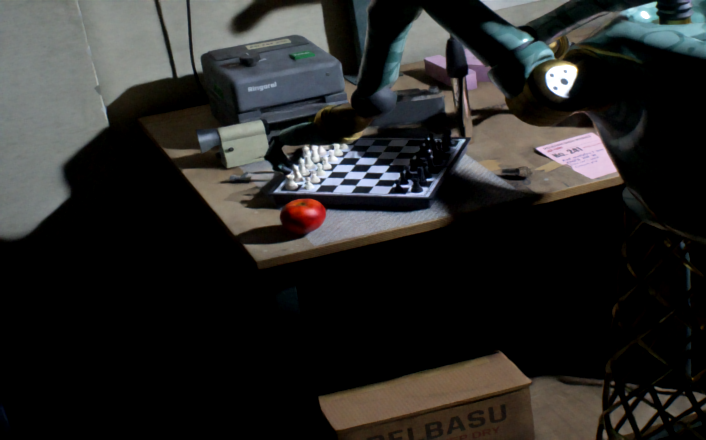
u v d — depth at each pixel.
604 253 2.726
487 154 2.222
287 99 2.341
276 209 2.105
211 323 2.750
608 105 1.658
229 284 2.796
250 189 2.192
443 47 2.743
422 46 2.728
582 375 2.549
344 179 2.129
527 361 2.624
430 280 2.946
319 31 2.648
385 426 2.253
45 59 2.417
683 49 1.548
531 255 3.005
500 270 2.994
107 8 2.501
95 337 2.655
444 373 2.363
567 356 2.623
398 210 2.052
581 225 2.792
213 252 2.757
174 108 2.615
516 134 2.291
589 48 1.653
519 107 1.637
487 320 2.800
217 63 2.402
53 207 2.526
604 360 2.591
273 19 2.609
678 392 2.081
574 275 2.896
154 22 2.539
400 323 2.831
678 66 1.539
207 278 2.708
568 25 2.057
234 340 2.851
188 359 2.834
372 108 1.770
